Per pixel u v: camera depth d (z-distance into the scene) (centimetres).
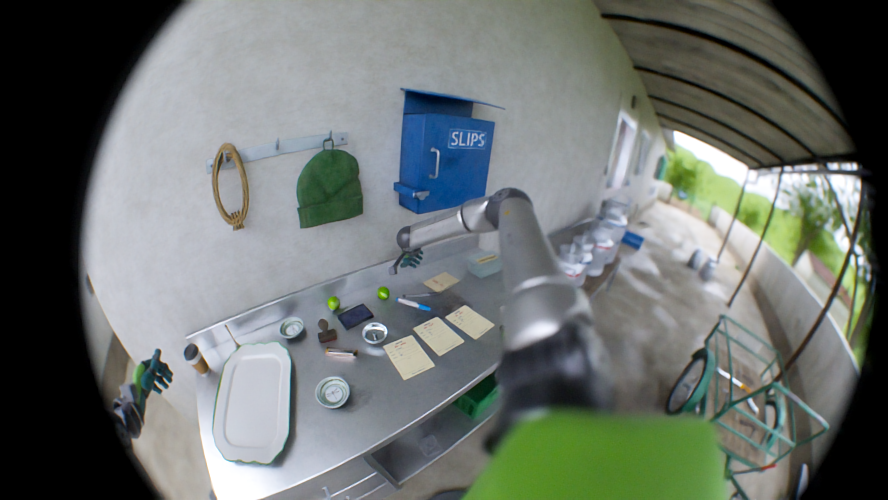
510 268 33.9
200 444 53.2
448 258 119.4
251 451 29.1
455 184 86.8
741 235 495.1
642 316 234.2
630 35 127.4
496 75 88.6
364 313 78.5
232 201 44.6
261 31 24.7
